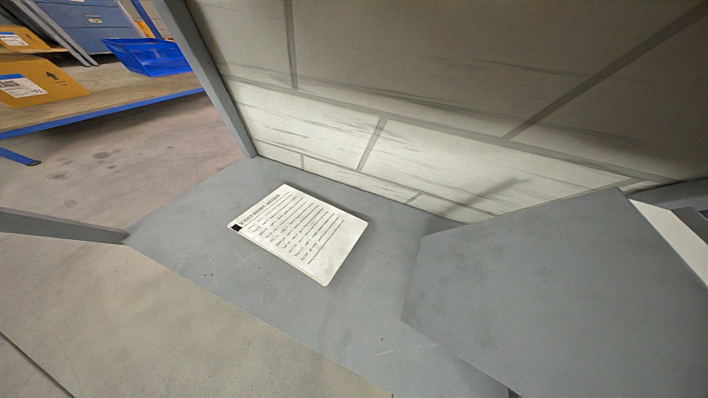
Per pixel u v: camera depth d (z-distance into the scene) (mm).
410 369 255
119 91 1052
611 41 144
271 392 407
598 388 101
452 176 338
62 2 1525
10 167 800
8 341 427
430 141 291
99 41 1792
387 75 231
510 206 347
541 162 250
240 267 331
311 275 316
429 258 331
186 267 322
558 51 159
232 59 303
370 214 449
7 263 538
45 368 401
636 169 213
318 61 250
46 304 479
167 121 1209
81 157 887
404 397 235
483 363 156
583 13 138
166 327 469
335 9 194
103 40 1122
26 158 793
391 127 297
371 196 494
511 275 181
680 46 134
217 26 263
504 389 249
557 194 284
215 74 329
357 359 257
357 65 234
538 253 172
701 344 84
